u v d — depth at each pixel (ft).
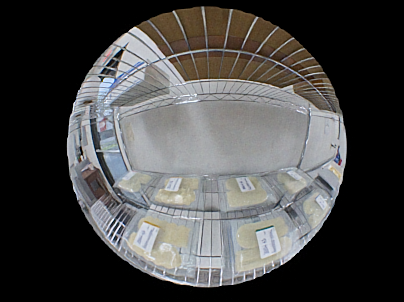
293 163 1.203
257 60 0.254
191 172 1.383
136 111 1.068
